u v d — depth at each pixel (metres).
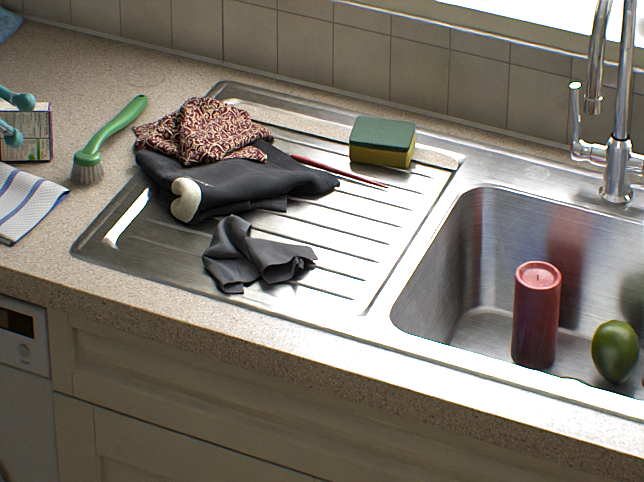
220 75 2.972
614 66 2.709
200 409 2.536
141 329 2.467
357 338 2.400
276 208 2.650
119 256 2.547
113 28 3.065
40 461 2.733
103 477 2.672
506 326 2.747
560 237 2.692
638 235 2.638
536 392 2.314
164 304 2.461
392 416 2.398
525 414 2.280
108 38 3.072
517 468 2.357
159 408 2.565
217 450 2.550
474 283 2.762
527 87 2.785
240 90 2.927
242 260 2.547
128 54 3.028
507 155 2.775
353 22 2.868
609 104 2.738
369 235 2.608
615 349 2.597
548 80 2.765
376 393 2.343
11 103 2.636
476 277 2.760
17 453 2.748
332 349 2.385
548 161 2.758
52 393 2.667
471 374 2.345
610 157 2.645
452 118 2.859
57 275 2.513
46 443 2.713
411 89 2.871
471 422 2.298
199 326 2.423
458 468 2.388
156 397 2.560
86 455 2.661
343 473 2.471
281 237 2.602
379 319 2.435
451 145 2.796
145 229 2.615
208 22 2.981
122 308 2.466
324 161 2.769
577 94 2.643
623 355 2.597
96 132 2.824
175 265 2.543
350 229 2.620
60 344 2.597
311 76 2.939
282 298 2.471
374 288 2.504
